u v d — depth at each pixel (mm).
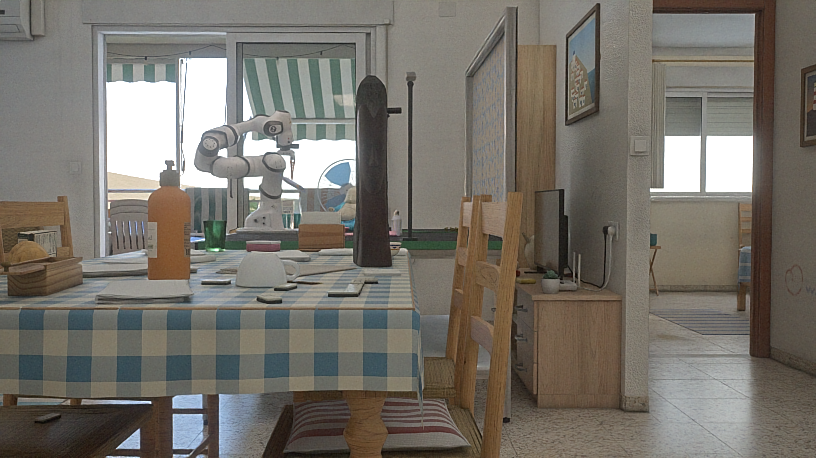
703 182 8107
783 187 4462
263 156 4003
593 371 3464
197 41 7751
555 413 3378
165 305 1143
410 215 3212
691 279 8120
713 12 4585
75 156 5542
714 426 3184
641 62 3361
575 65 4349
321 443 1397
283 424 1606
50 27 5511
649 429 3141
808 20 4191
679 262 8113
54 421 1625
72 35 5514
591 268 4008
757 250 4612
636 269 3390
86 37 5515
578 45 4276
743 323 5920
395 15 5528
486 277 1629
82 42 5516
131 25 5516
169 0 5498
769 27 4545
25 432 1547
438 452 1426
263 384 1116
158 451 1907
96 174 5560
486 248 1727
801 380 4021
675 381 3993
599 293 3521
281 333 1122
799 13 4286
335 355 1121
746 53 8036
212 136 3958
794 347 4334
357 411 1186
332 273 1674
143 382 1117
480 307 1729
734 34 7388
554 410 3427
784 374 4164
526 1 5532
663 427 3169
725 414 3367
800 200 4272
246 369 1115
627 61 3374
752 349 4652
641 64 3361
